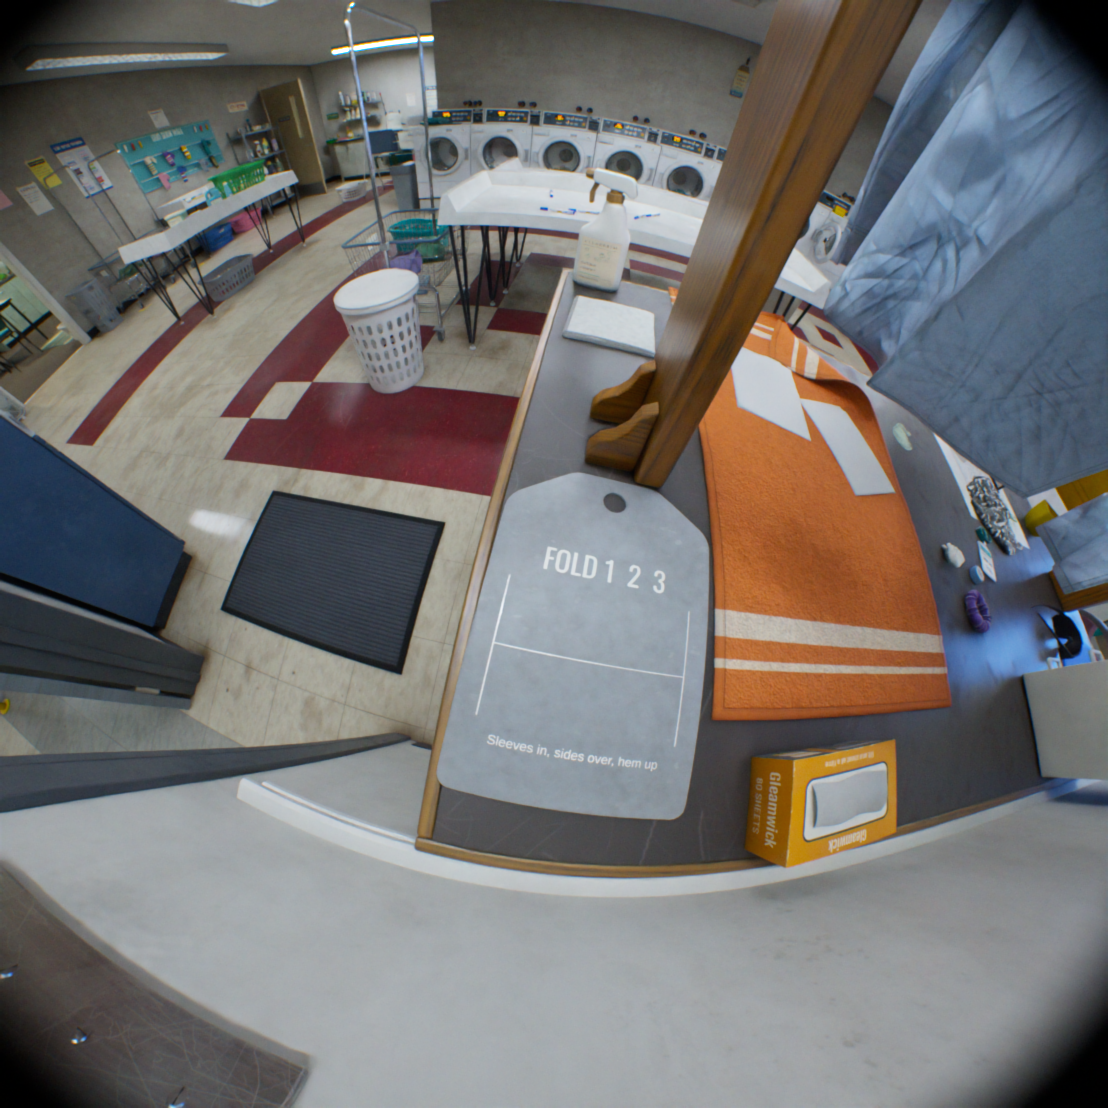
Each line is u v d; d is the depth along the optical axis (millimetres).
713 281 216
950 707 328
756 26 1145
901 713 326
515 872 253
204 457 1478
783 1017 83
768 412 524
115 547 812
